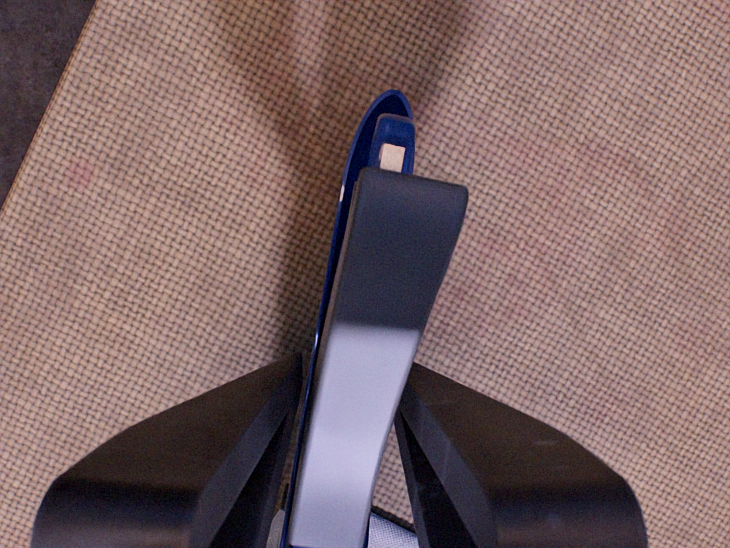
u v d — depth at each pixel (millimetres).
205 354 181
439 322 183
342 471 118
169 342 180
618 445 193
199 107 171
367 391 108
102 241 175
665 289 186
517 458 79
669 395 191
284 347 182
